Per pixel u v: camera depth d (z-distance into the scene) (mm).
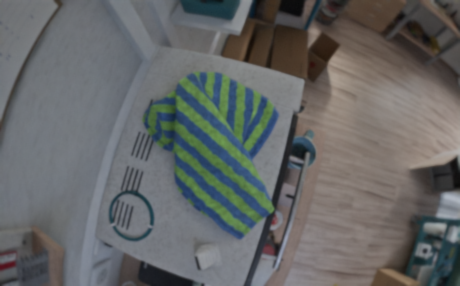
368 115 1563
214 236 325
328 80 1628
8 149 153
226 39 1204
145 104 372
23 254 164
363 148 1507
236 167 307
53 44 184
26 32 126
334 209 1420
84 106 290
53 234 251
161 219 331
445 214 1328
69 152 278
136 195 335
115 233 325
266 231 329
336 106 1581
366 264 1311
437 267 804
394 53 1704
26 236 176
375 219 1387
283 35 1283
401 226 1357
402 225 1359
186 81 308
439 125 1535
